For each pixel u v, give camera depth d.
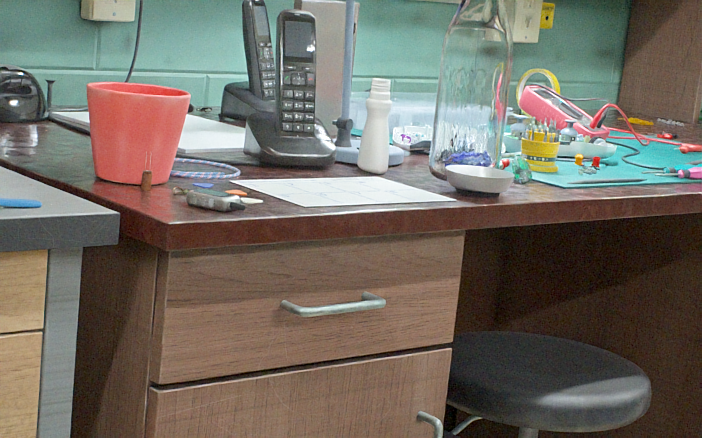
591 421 1.858
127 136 1.418
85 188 1.394
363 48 2.385
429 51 2.487
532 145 1.818
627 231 2.346
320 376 1.467
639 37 2.800
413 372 1.558
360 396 1.512
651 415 2.323
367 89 2.409
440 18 2.488
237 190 1.465
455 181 1.584
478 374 1.899
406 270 1.518
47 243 1.251
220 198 1.341
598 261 2.396
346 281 1.464
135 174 1.433
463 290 2.515
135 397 1.364
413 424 1.575
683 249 2.260
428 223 1.488
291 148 1.641
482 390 1.872
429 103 2.512
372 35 2.392
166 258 1.314
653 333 2.313
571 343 2.085
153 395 1.342
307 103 1.666
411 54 2.460
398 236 1.500
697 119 2.718
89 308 1.425
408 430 1.572
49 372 1.317
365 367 1.508
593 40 2.770
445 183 1.659
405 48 2.448
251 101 2.019
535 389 1.860
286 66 1.658
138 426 1.362
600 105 2.824
